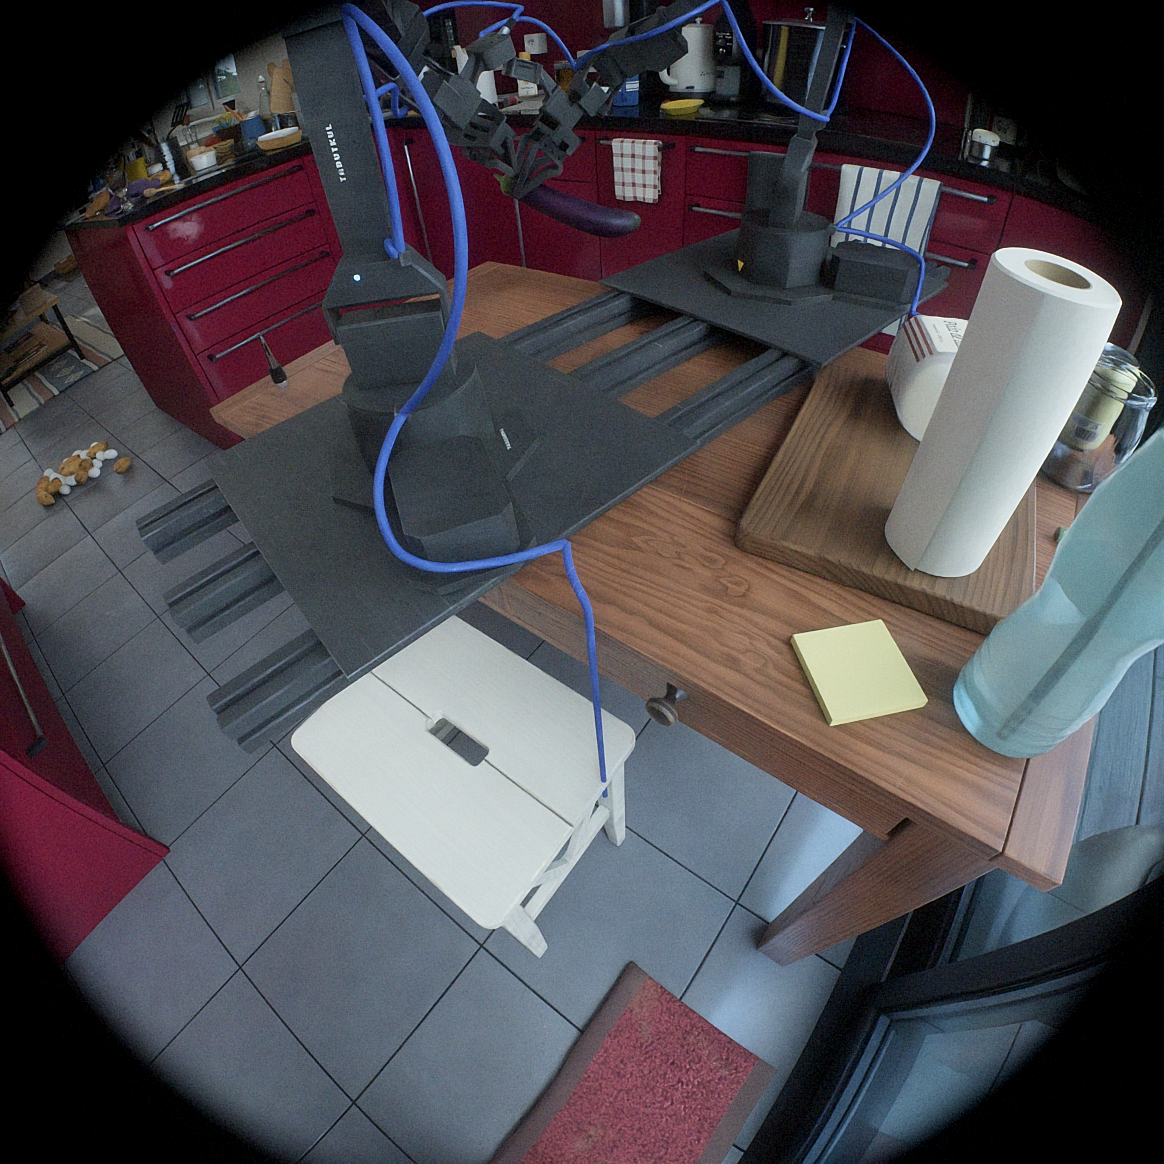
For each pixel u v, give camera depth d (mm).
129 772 1216
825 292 733
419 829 670
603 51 643
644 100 1551
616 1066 826
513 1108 800
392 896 1029
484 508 413
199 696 1348
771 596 470
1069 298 264
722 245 895
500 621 1442
